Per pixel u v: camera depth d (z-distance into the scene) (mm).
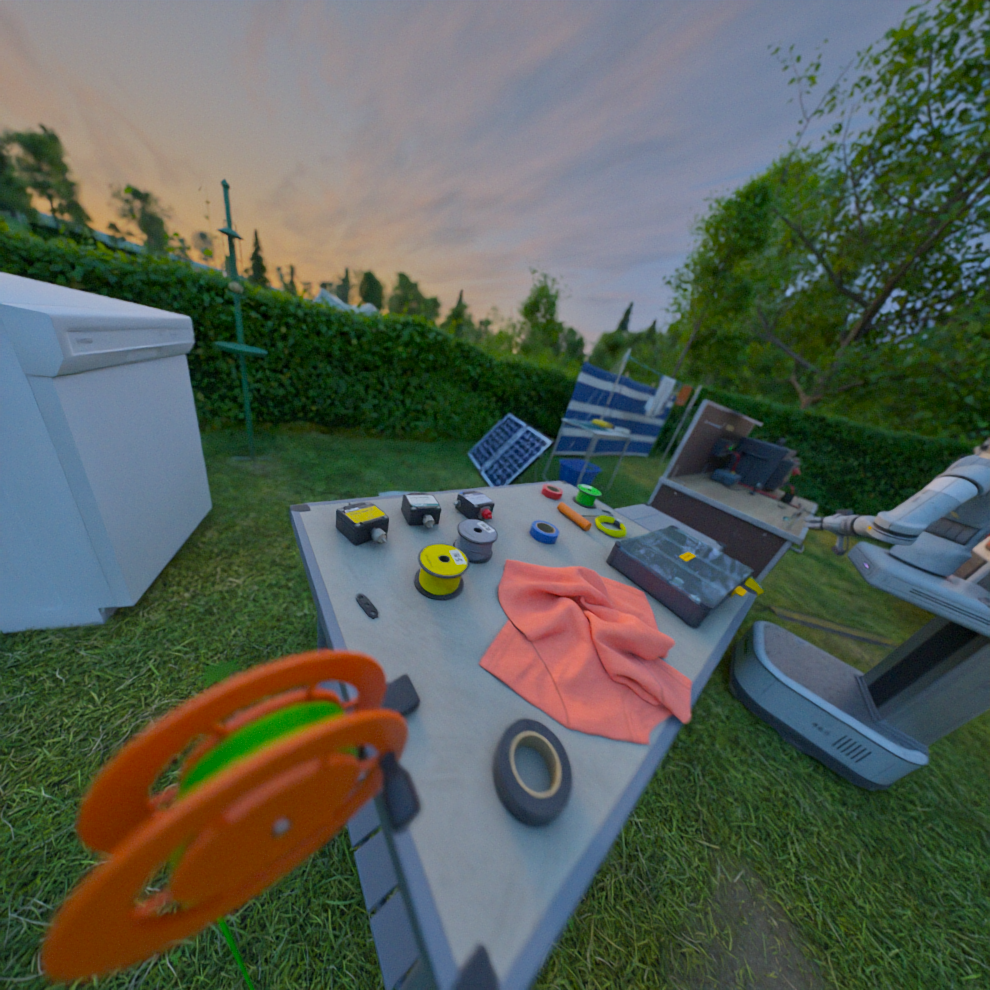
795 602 2134
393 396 2757
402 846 190
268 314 1981
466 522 493
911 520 711
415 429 3022
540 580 452
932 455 3902
